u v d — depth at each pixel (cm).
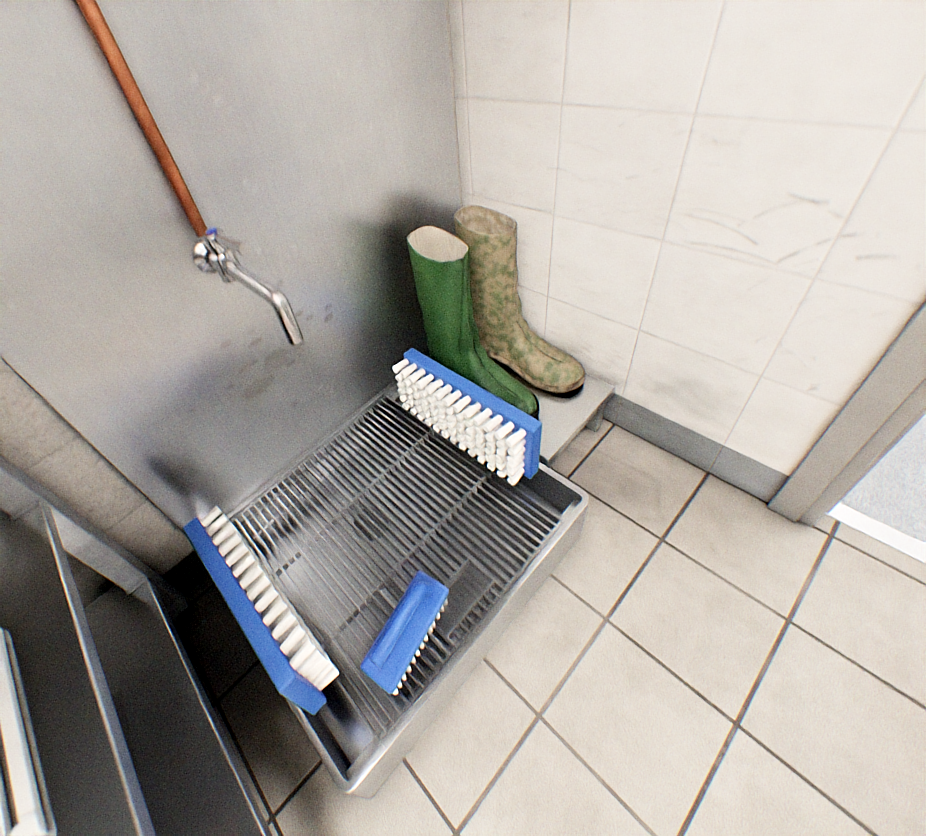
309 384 96.4
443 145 92.4
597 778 67.6
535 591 85.9
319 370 96.6
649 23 61.1
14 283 55.7
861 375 66.0
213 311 74.7
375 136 80.9
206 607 97.3
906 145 50.4
